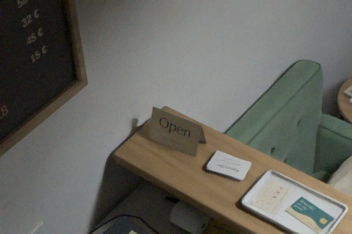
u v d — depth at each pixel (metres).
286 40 1.961
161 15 1.355
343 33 2.352
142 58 1.383
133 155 1.452
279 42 1.927
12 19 1.015
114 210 1.604
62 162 1.346
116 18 1.239
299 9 1.918
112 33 1.253
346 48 2.472
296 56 2.097
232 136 1.890
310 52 2.181
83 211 1.521
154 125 1.451
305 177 1.359
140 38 1.338
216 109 1.818
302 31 2.026
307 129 2.138
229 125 1.952
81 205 1.499
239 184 1.367
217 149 1.435
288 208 1.307
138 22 1.303
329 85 2.544
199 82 1.650
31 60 1.098
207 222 1.521
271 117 1.926
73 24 1.115
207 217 1.503
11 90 1.097
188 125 1.394
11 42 1.039
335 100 2.720
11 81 1.086
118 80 1.353
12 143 1.151
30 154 1.245
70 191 1.430
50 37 1.106
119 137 1.477
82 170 1.424
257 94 2.001
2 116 1.113
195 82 1.633
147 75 1.434
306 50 2.141
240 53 1.753
